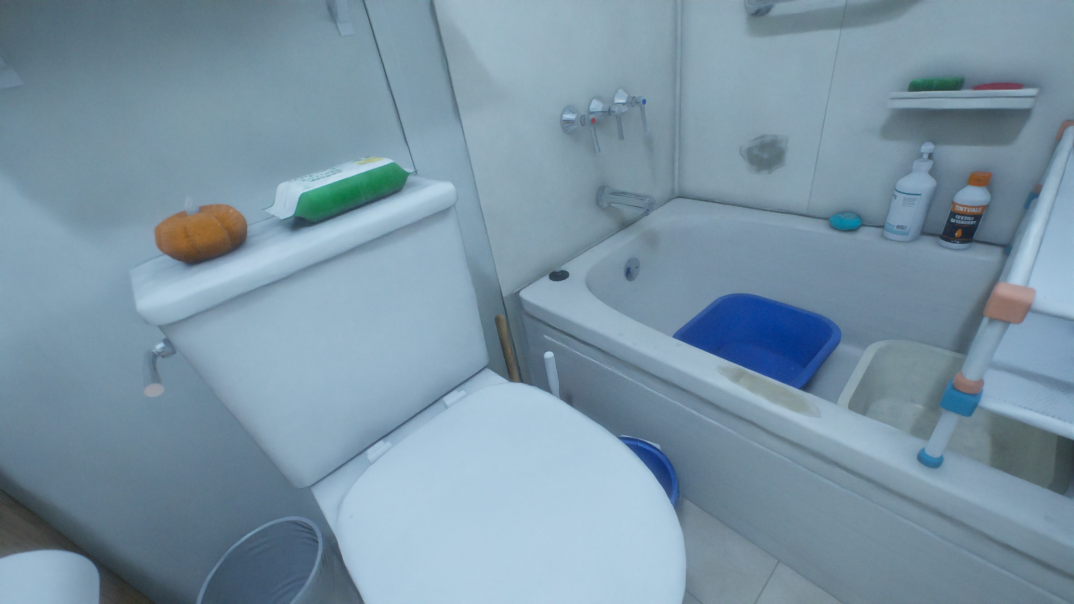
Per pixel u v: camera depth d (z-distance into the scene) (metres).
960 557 0.582
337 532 0.587
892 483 0.599
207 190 0.649
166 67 0.580
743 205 1.351
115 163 0.575
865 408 1.026
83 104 0.541
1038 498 0.522
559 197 1.136
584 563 0.492
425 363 0.774
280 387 0.612
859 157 1.082
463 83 0.860
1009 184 0.915
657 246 1.363
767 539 0.864
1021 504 0.520
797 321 1.165
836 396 1.089
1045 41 0.796
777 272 1.278
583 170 1.166
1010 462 0.869
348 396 0.690
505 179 1.001
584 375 1.066
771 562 0.871
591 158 1.172
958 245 0.972
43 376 0.591
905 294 1.072
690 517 0.972
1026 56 0.820
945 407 0.521
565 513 0.546
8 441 0.588
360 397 0.706
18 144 0.516
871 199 1.105
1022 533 0.509
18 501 0.613
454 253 0.738
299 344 0.610
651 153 1.347
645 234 1.327
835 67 1.033
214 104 0.624
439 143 0.875
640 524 0.522
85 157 0.556
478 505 0.574
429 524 0.562
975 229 0.948
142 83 0.570
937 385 0.984
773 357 1.231
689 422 0.860
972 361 0.487
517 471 0.609
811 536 0.764
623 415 1.023
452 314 0.779
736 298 1.258
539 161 1.053
